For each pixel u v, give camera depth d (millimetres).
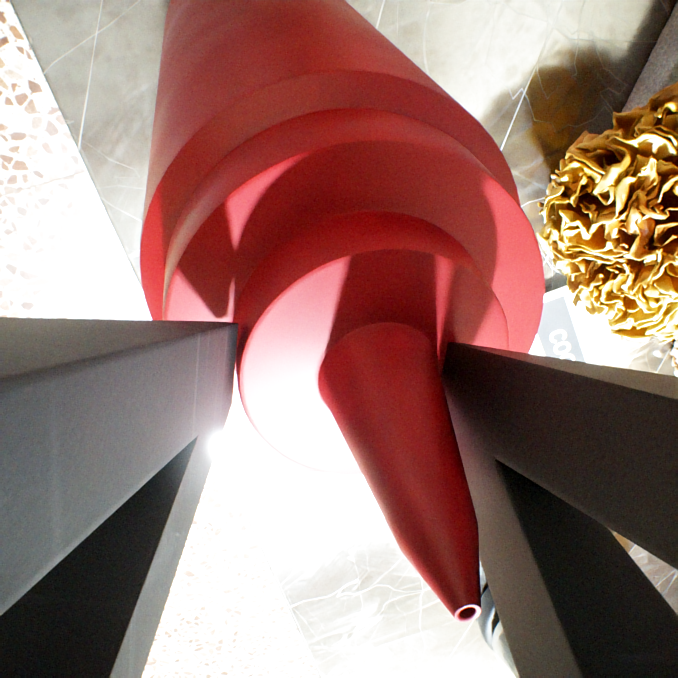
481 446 71
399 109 91
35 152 1102
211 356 66
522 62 248
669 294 245
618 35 249
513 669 385
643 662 52
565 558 59
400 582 388
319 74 89
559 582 57
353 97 89
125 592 52
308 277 75
